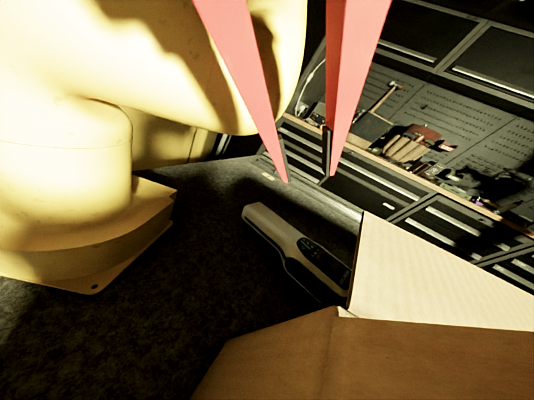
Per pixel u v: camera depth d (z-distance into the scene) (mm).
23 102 79
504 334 50
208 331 180
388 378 52
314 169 1523
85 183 121
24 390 117
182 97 89
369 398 50
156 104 94
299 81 1286
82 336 145
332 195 648
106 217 157
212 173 446
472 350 50
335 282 233
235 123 110
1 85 72
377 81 1474
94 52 70
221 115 102
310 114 1643
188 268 225
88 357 138
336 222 485
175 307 186
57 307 153
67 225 140
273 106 106
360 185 1412
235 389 97
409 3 1110
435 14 1084
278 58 93
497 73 1076
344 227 479
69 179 112
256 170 570
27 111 81
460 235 1256
